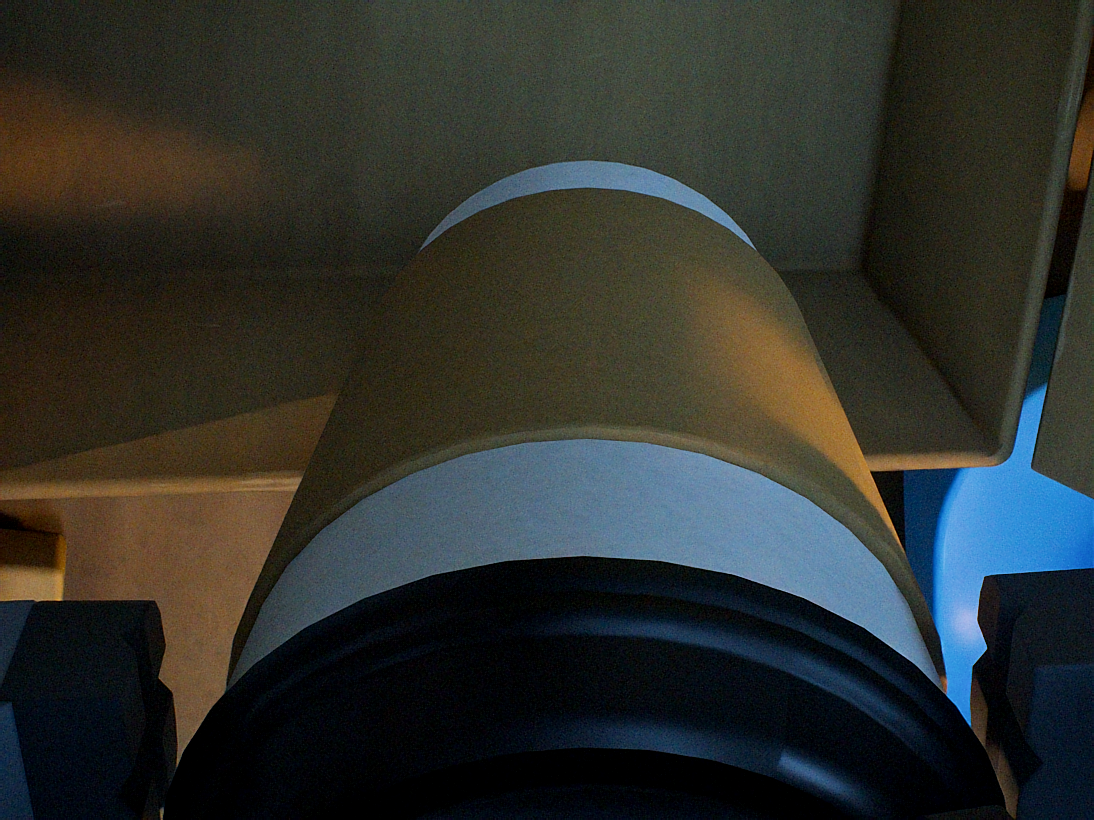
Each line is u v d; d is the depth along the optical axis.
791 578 0.141
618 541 0.139
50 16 0.285
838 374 0.298
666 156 0.316
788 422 0.165
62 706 0.140
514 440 0.153
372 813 0.129
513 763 0.127
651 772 0.128
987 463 0.280
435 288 0.190
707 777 0.128
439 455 0.154
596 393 0.158
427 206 0.313
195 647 0.350
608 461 0.150
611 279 0.181
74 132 0.295
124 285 0.306
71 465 0.257
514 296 0.179
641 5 0.303
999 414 0.279
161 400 0.275
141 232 0.305
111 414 0.270
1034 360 0.308
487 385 0.162
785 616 0.135
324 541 0.155
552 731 0.127
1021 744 0.151
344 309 0.304
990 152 0.278
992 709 0.157
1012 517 0.364
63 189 0.299
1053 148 0.258
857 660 0.136
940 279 0.299
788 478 0.155
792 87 0.315
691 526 0.143
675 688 0.129
